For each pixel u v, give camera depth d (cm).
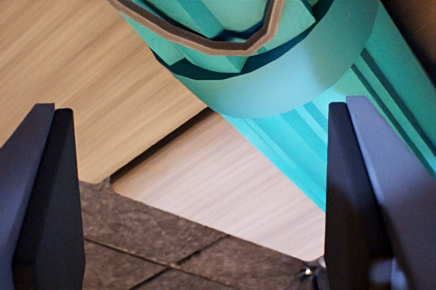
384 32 25.1
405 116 26.6
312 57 23.0
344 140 10.9
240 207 38.9
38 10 28.9
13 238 9.1
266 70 22.9
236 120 26.2
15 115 33.0
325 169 26.7
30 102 32.5
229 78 23.1
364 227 9.3
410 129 26.9
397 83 26.0
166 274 166.7
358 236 9.6
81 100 32.6
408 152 10.3
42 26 29.5
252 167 36.6
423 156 27.8
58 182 10.5
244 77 23.0
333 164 11.4
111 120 33.6
